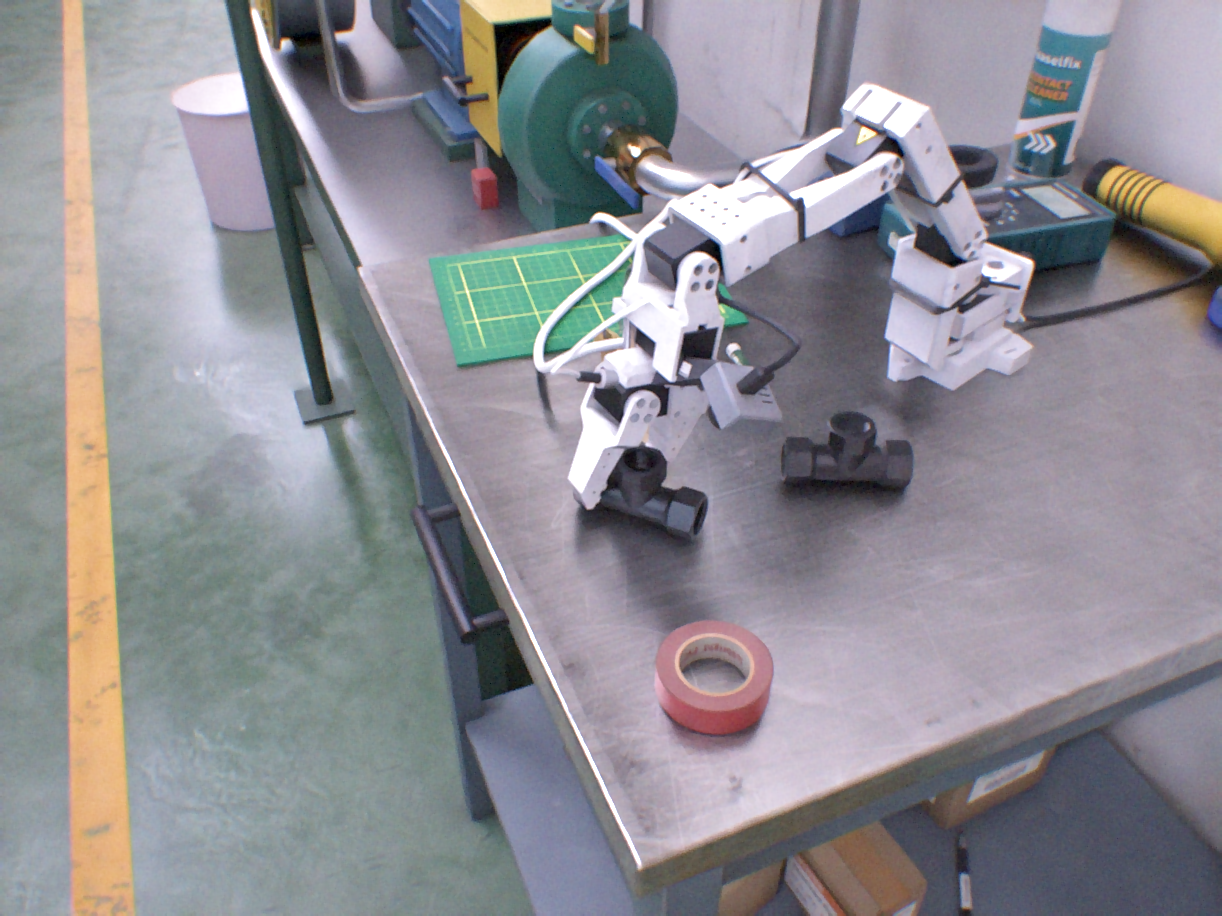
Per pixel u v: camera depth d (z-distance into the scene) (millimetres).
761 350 805
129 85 3739
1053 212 898
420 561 1817
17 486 1979
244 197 2753
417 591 1761
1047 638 574
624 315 575
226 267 2662
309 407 2163
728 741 521
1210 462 695
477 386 767
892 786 522
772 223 564
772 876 1064
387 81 2017
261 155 1824
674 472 688
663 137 1396
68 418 2150
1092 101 1086
